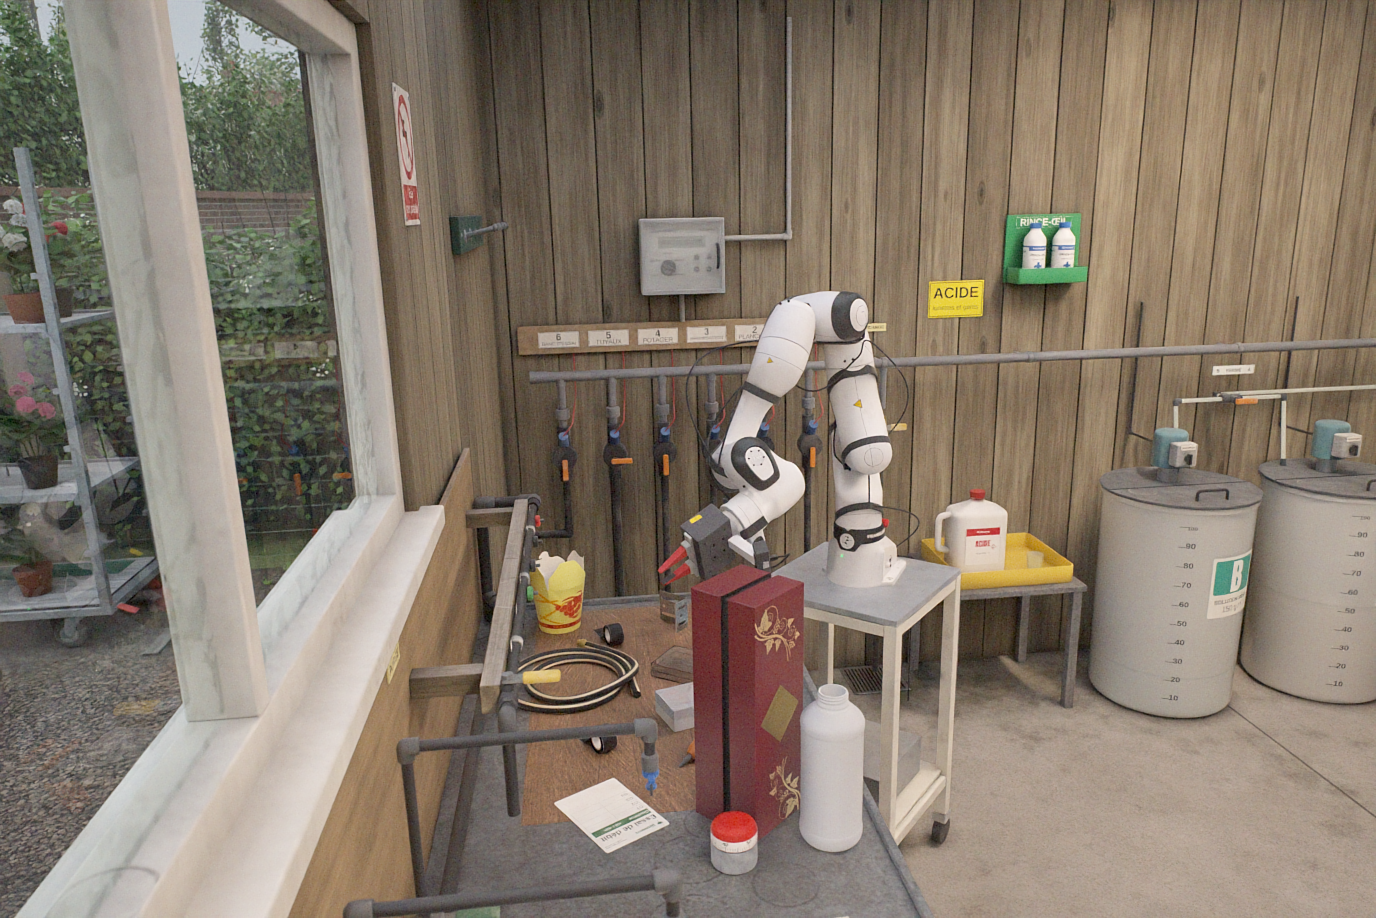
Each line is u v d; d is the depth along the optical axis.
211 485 0.759
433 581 1.482
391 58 1.484
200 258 0.732
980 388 3.375
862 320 2.071
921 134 3.134
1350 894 2.367
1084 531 3.563
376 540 1.292
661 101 3.012
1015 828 2.644
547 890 0.761
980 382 3.370
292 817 0.748
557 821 1.398
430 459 1.657
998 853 2.544
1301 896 2.364
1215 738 3.060
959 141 3.155
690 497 3.344
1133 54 3.154
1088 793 2.792
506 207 3.034
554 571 2.085
